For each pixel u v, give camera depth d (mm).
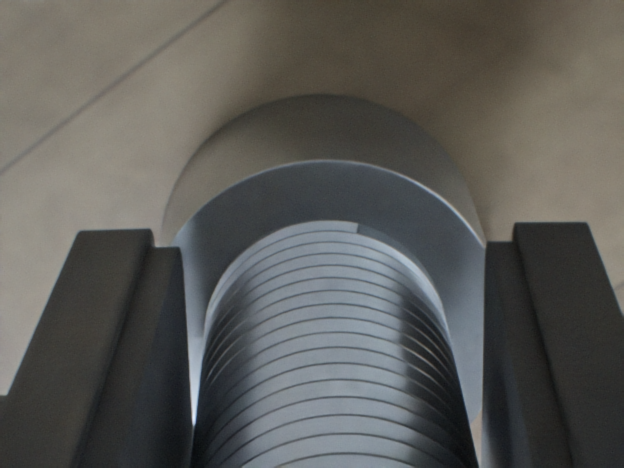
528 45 142
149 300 103
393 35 141
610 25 141
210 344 121
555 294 99
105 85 143
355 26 141
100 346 94
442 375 110
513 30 141
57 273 151
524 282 104
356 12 140
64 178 147
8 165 146
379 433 97
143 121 145
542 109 145
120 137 145
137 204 148
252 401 104
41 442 83
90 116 144
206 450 103
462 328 133
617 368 89
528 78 143
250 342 113
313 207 128
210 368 117
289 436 97
